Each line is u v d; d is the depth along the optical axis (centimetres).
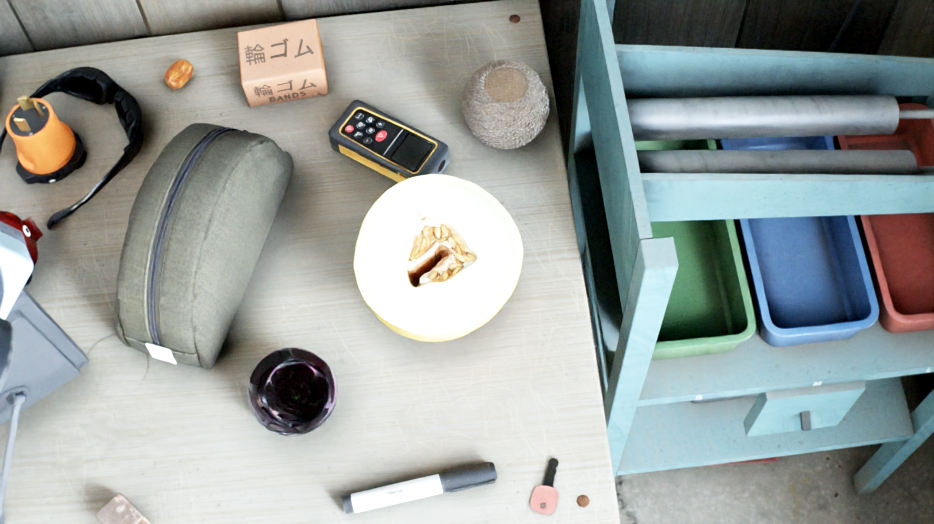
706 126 114.7
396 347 106.7
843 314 130.8
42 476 102.1
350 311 108.6
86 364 107.1
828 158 113.0
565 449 101.5
